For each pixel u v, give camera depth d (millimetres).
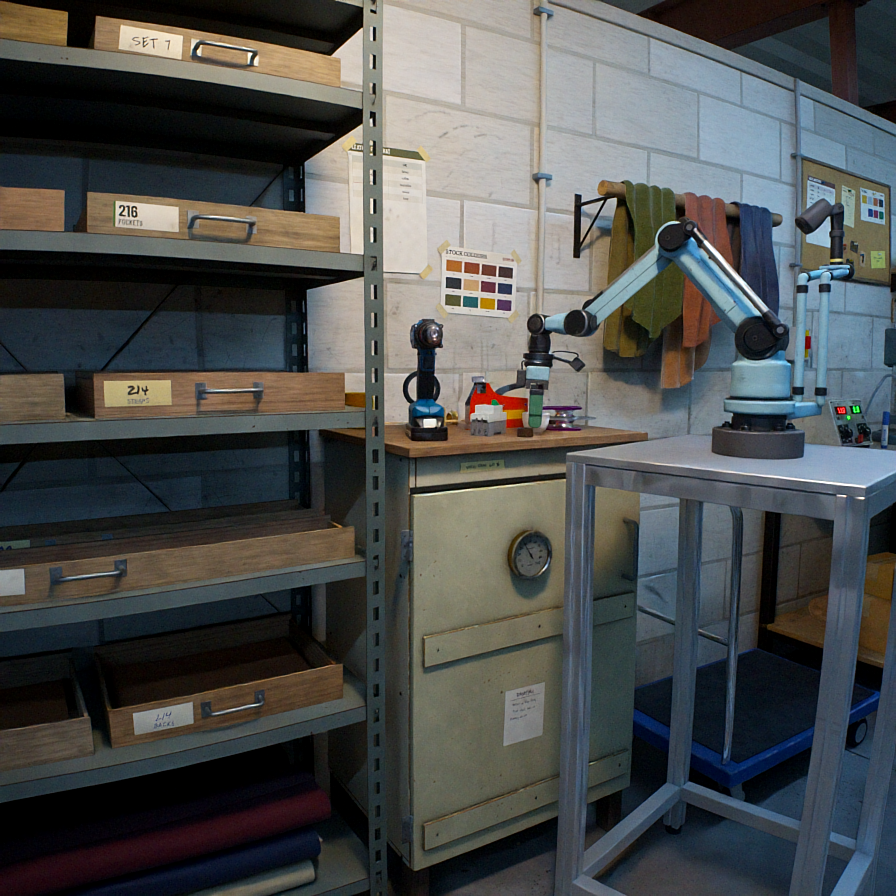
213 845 1262
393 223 1785
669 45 2218
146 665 1479
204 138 1517
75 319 1446
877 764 1389
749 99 2435
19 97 1154
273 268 1398
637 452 1334
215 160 1558
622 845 1520
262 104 1314
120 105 1238
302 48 1482
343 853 1483
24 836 1213
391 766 1498
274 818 1327
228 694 1285
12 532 1336
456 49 1836
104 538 1313
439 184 1845
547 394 2089
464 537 1426
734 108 2396
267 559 1276
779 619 2677
